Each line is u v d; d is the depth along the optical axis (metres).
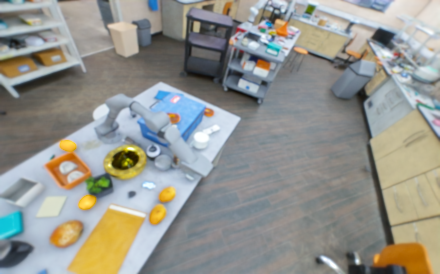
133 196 0.856
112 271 0.659
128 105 0.669
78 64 2.805
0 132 1.791
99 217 0.776
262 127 2.674
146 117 0.637
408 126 2.274
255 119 2.773
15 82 2.053
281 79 3.948
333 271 1.535
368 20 4.946
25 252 0.633
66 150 0.927
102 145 1.021
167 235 1.471
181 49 3.973
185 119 1.083
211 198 1.762
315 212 1.885
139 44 3.685
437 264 1.363
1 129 1.815
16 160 1.637
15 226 0.680
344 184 2.231
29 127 1.895
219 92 3.091
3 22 1.836
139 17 3.574
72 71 2.679
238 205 1.768
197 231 1.536
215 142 1.210
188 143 1.157
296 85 3.892
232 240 1.542
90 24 3.914
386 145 2.460
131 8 3.326
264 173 2.100
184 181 0.971
